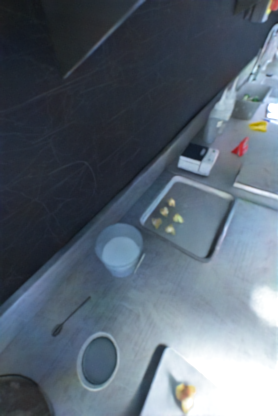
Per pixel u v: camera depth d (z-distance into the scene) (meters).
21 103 0.229
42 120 0.258
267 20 1.330
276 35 1.616
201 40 0.578
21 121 0.237
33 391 0.328
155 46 0.400
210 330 0.408
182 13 0.433
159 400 0.328
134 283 0.468
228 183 0.721
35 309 0.416
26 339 0.397
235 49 0.955
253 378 0.361
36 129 0.256
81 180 0.378
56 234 0.388
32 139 0.258
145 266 0.497
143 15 0.336
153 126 0.551
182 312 0.428
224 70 0.955
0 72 0.201
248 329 0.411
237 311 0.432
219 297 0.450
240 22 0.829
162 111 0.559
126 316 0.422
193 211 0.625
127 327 0.409
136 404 0.338
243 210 0.631
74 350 0.384
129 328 0.407
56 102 0.264
